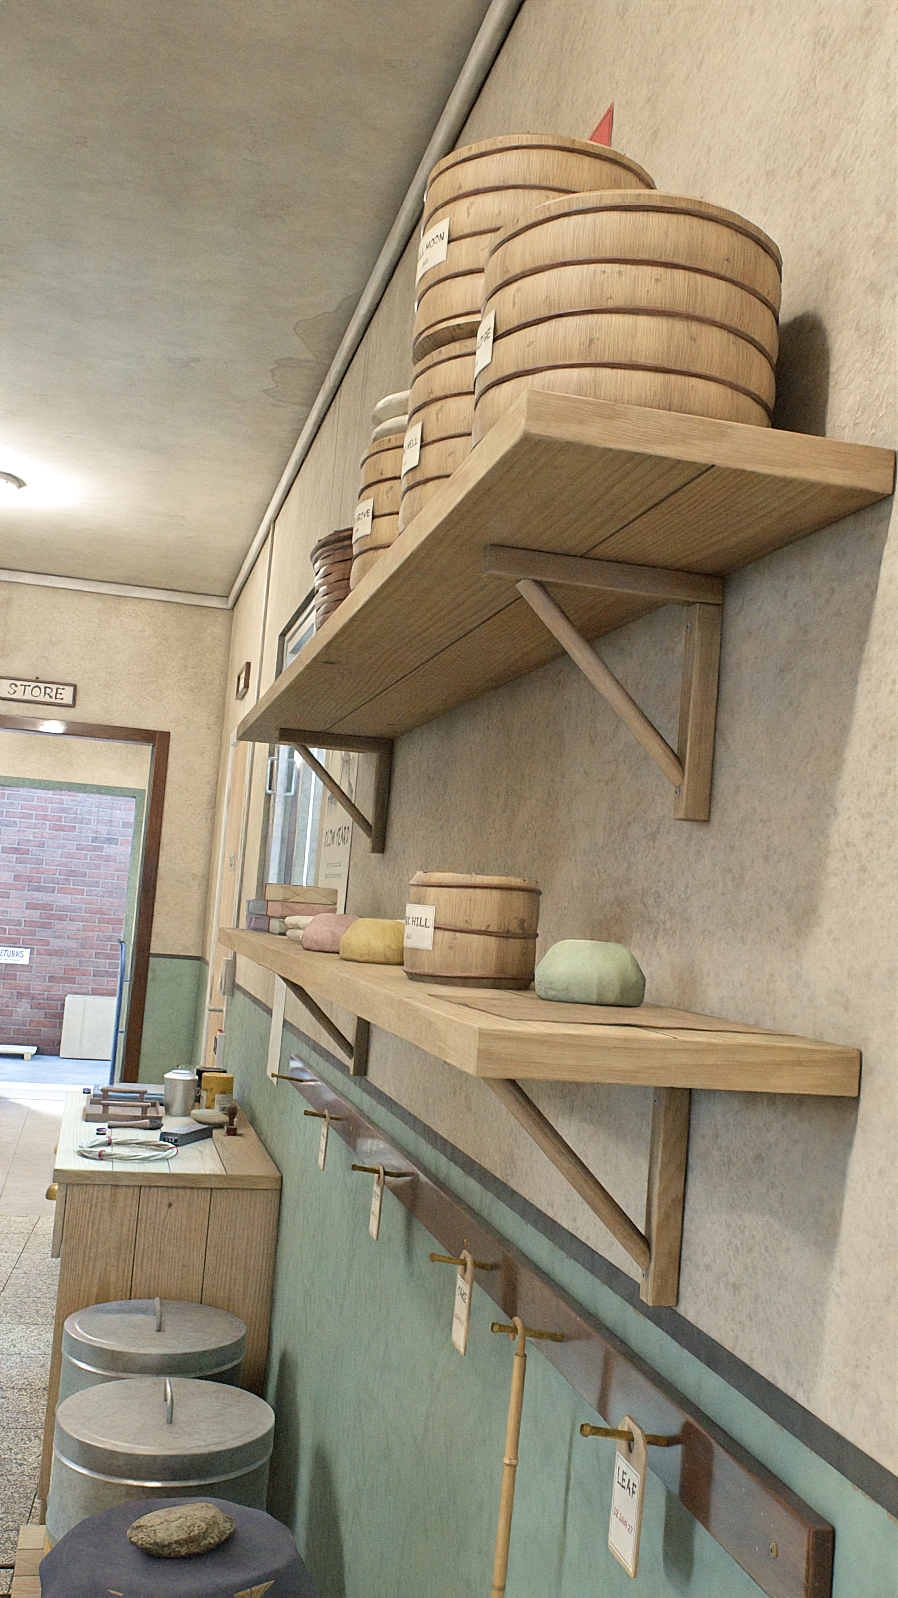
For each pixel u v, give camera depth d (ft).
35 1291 16.243
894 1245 2.590
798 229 3.388
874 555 2.895
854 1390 2.673
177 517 16.326
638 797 4.061
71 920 38.184
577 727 4.660
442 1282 5.641
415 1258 6.115
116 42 7.198
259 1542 6.133
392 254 8.943
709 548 3.348
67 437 13.695
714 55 4.032
